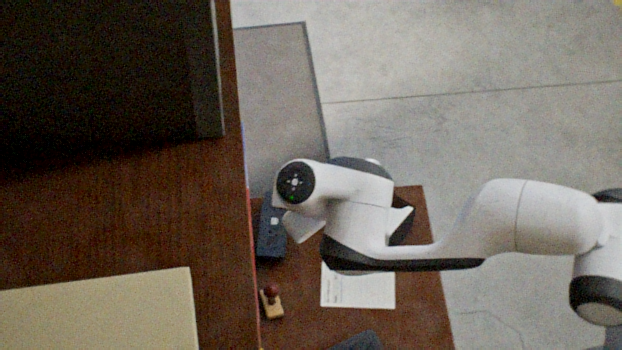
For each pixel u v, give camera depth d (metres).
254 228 2.124
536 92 3.287
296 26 3.441
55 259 1.065
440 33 3.430
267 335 1.986
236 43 3.398
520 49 3.390
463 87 3.298
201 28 1.012
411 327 1.996
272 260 2.073
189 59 1.046
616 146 3.165
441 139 3.180
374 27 3.445
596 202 1.532
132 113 1.105
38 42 1.002
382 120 3.222
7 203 1.104
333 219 1.641
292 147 3.156
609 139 3.180
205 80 1.075
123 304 0.900
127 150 1.144
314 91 3.283
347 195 1.626
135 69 1.049
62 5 0.966
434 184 3.085
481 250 1.558
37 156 1.139
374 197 1.630
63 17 0.979
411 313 2.013
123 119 1.111
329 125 3.211
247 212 1.098
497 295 2.872
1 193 1.111
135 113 1.106
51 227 1.087
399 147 3.163
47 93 1.063
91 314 0.895
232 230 1.085
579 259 1.555
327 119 3.224
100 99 1.081
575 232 1.496
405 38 3.417
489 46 3.397
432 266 1.584
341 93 3.284
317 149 3.152
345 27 3.445
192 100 1.099
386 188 1.643
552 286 2.888
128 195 1.110
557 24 3.453
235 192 1.112
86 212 1.097
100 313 0.895
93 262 1.063
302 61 3.353
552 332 2.808
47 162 1.135
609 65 3.351
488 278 2.903
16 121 1.094
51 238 1.079
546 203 1.511
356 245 1.619
